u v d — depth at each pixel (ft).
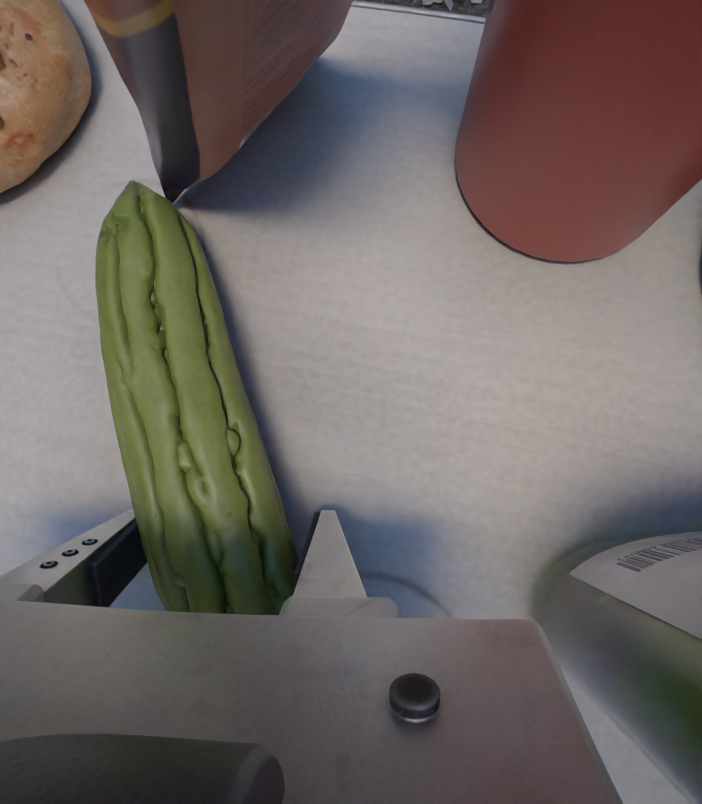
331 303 0.543
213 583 0.382
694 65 0.273
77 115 0.552
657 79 0.285
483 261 0.548
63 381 0.532
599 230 0.463
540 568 0.503
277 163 0.566
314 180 0.563
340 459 0.519
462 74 0.582
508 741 0.174
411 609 0.498
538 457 0.518
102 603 0.381
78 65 0.537
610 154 0.357
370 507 0.512
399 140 0.569
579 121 0.342
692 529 0.507
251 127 0.432
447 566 0.503
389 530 0.509
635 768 0.474
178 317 0.427
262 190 0.561
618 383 0.528
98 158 0.569
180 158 0.411
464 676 0.208
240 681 0.205
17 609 0.246
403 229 0.554
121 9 0.231
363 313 0.541
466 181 0.522
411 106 0.575
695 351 0.533
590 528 0.508
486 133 0.437
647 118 0.314
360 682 0.205
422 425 0.523
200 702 0.192
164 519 0.392
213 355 0.441
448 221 0.555
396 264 0.548
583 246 0.497
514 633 0.235
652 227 0.553
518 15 0.320
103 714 0.184
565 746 0.171
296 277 0.547
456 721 0.184
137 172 0.566
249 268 0.549
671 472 0.515
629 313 0.539
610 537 0.506
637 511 0.510
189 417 0.403
